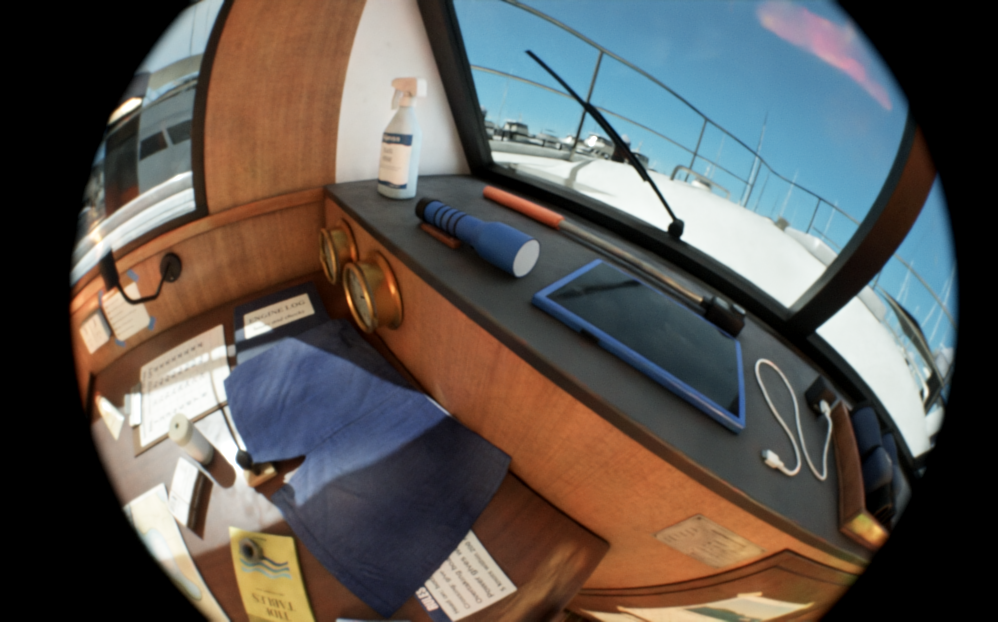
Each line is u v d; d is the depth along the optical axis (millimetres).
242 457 170
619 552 254
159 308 231
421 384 423
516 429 290
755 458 156
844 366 280
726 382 221
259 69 215
